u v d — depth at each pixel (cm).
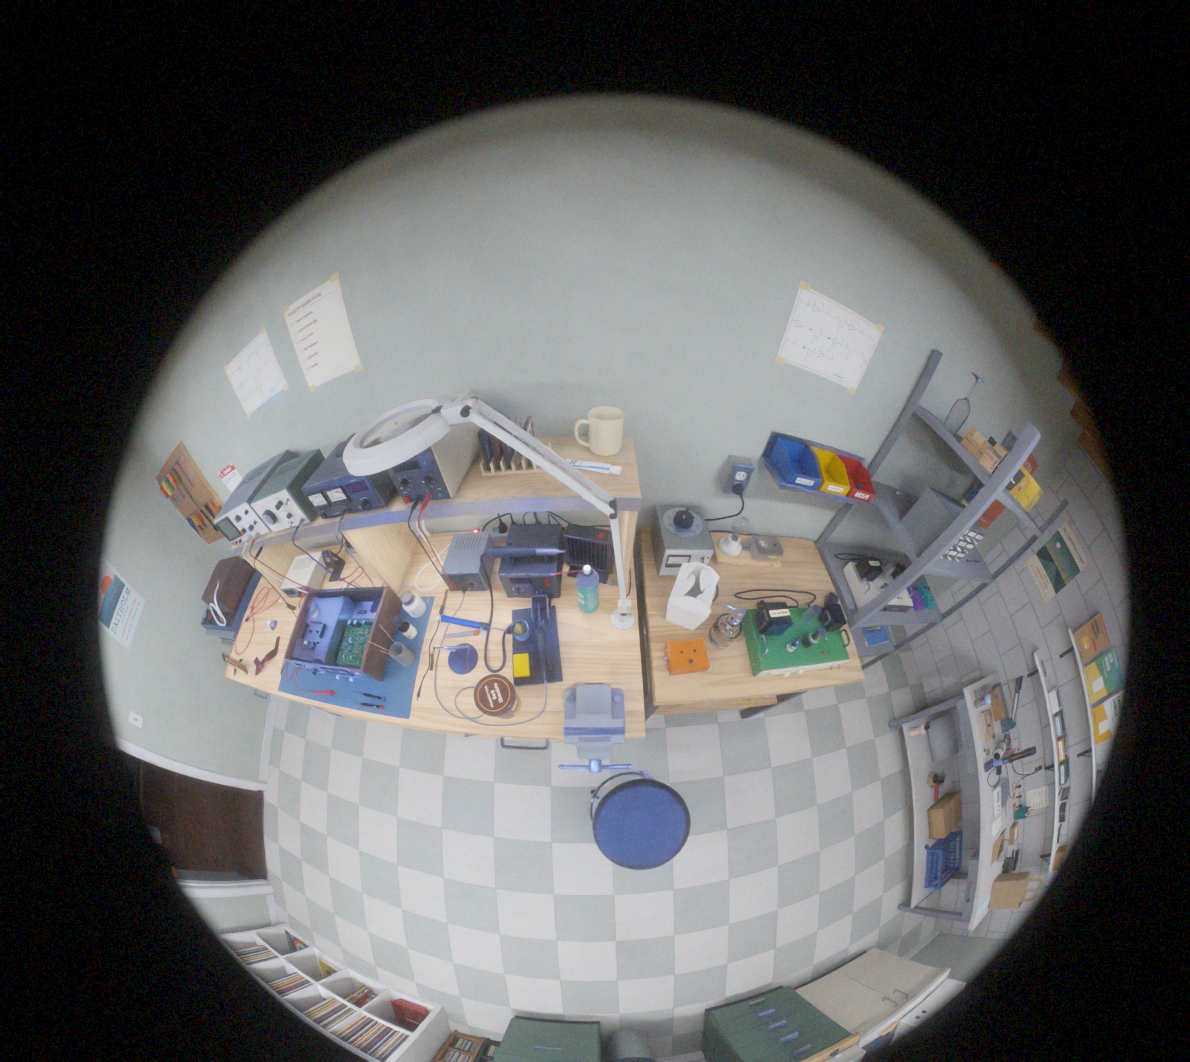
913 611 95.0
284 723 128.9
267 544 53.5
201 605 69.6
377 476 49.8
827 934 83.8
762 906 102.7
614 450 64.5
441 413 31.5
